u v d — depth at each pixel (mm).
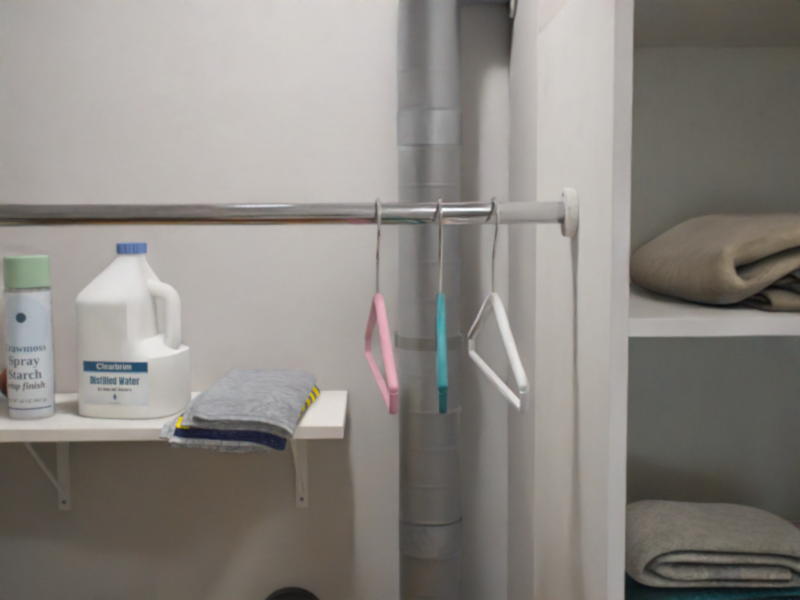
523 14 1516
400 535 1677
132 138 1673
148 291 1531
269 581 1748
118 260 1522
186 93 1668
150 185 1681
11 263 1469
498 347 1719
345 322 1709
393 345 1715
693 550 1072
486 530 1749
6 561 1734
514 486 1653
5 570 1736
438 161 1588
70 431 1433
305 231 1694
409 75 1585
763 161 1405
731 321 978
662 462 1442
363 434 1728
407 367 1632
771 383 1435
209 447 1409
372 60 1670
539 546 1403
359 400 1722
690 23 1210
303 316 1707
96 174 1677
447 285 1613
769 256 1040
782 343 1430
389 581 1753
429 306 1608
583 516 1103
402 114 1599
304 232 1694
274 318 1706
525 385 960
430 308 1608
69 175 1676
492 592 1759
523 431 1547
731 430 1440
